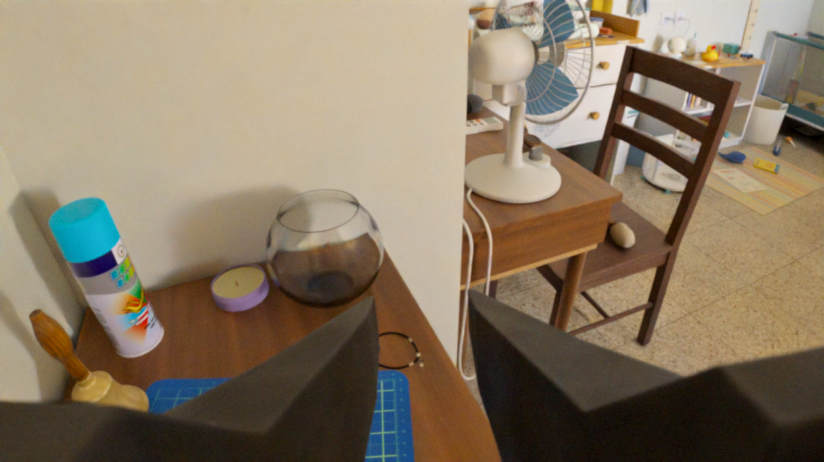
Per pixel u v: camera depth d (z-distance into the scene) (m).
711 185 2.500
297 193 0.653
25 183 0.496
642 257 1.249
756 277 1.816
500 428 0.076
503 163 0.998
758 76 2.737
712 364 1.452
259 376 0.059
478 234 0.858
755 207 2.288
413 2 0.573
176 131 0.544
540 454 0.058
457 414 0.456
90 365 0.508
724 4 2.718
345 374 0.071
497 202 0.941
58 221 0.423
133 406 0.441
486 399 0.084
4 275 0.426
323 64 0.572
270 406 0.051
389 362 0.515
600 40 1.826
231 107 0.556
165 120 0.532
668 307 1.699
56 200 0.523
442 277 0.852
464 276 0.920
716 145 1.120
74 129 0.492
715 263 1.911
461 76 0.655
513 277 1.887
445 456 0.417
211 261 0.654
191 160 0.570
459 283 0.878
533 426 0.059
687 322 1.626
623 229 1.266
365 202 0.704
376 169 0.682
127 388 0.456
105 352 0.527
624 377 0.050
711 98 1.106
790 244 2.004
